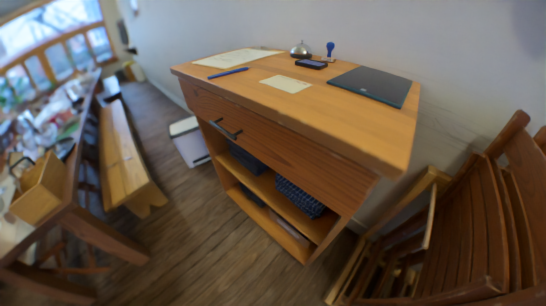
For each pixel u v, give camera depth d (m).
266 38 0.728
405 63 0.415
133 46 3.494
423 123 0.460
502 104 0.254
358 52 0.499
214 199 1.228
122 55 4.196
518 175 0.180
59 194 0.350
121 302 0.629
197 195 1.253
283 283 0.805
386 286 0.732
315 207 0.582
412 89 0.360
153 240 0.960
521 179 0.169
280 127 0.312
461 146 0.392
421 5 0.298
